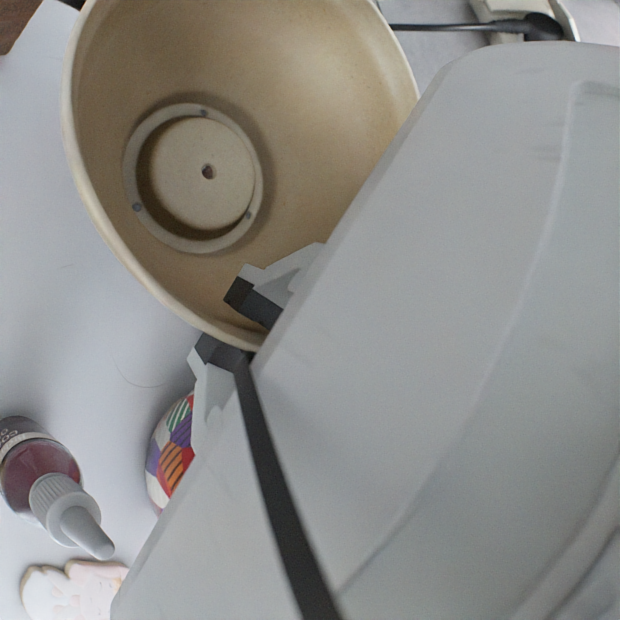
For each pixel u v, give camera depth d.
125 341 0.184
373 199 0.051
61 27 0.103
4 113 0.091
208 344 0.087
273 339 0.052
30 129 0.111
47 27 0.093
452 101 0.050
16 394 0.111
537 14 0.141
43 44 0.097
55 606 0.076
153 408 0.201
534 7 0.156
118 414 0.173
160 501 0.145
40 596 0.071
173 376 0.223
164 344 0.217
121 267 0.183
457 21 0.237
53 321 0.137
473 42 0.234
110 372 0.171
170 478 0.145
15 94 0.094
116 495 0.158
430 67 0.258
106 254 0.172
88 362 0.157
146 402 0.196
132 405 0.184
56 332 0.138
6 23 0.050
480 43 0.230
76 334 0.151
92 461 0.148
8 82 0.086
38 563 0.088
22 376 0.116
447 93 0.052
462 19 0.234
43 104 0.114
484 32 0.226
